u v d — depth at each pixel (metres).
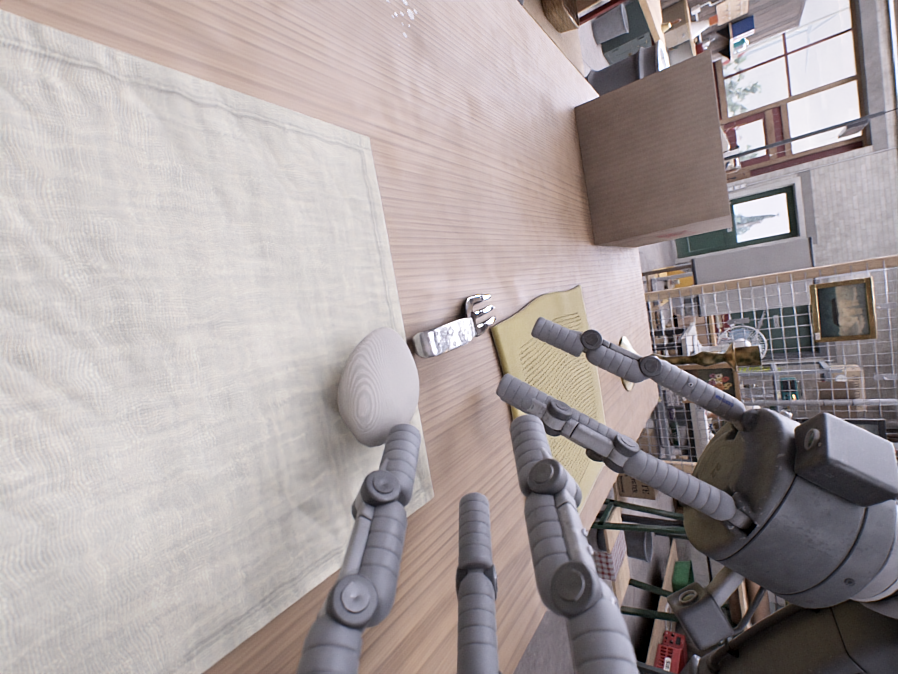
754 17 5.313
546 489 0.149
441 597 0.259
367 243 0.235
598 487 0.526
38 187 0.125
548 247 0.467
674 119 0.540
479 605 0.168
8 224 0.119
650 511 2.402
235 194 0.175
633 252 0.853
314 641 0.111
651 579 4.244
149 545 0.139
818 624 0.279
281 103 0.200
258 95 0.190
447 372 0.288
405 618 0.233
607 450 0.237
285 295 0.190
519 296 0.393
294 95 0.206
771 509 0.213
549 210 0.481
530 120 0.461
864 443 0.205
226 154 0.174
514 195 0.407
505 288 0.372
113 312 0.137
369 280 0.234
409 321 0.260
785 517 0.212
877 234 6.937
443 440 0.277
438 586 0.258
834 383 2.168
